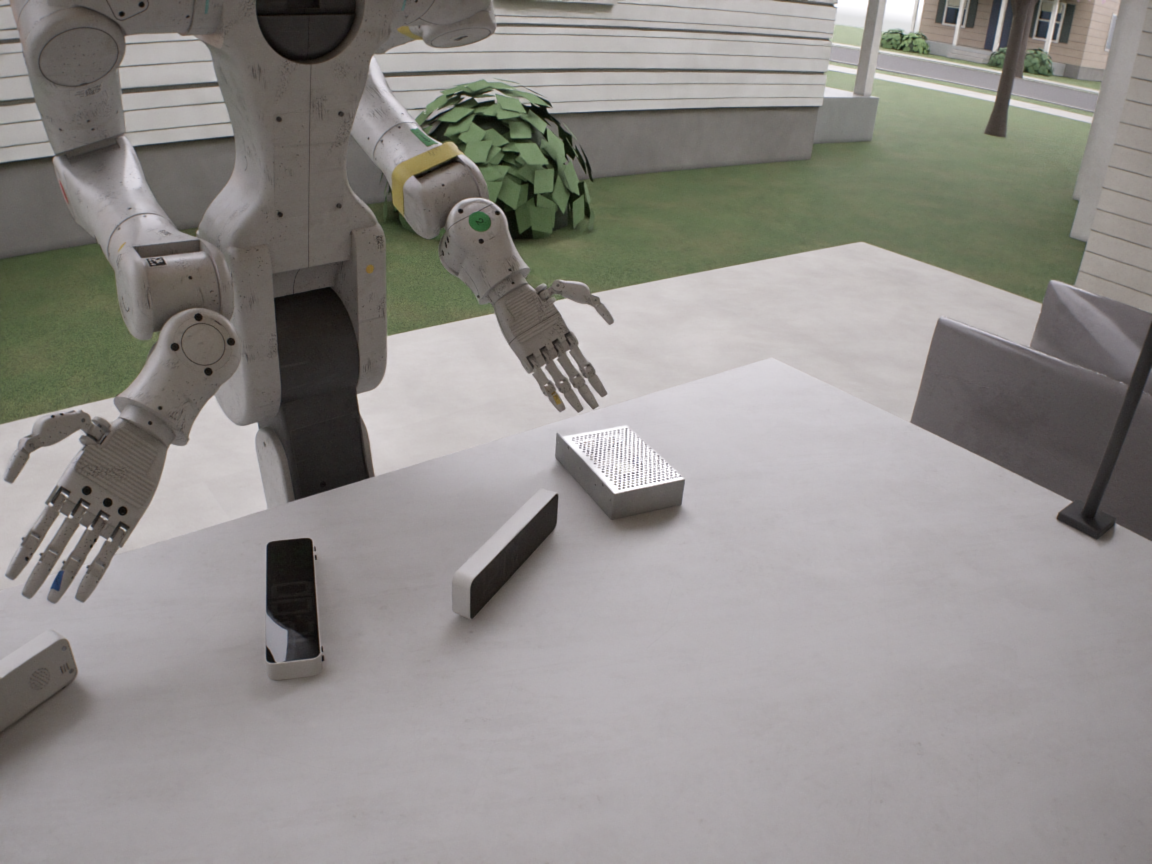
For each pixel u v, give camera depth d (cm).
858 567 98.4
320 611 86.0
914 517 108.5
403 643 82.9
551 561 96.0
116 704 72.5
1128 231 416.1
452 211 108.3
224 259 82.8
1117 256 423.9
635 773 70.9
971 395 197.3
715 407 132.7
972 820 67.6
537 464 114.3
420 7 94.4
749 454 120.3
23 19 72.6
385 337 111.9
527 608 88.7
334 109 93.6
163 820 62.8
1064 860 64.0
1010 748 74.7
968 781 71.3
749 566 97.4
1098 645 87.8
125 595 85.4
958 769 72.5
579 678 80.4
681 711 77.4
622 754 72.6
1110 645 87.8
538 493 98.2
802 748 74.1
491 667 80.9
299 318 105.7
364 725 73.4
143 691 74.3
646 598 91.4
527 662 81.8
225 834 62.4
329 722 73.3
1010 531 106.9
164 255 82.9
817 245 525.2
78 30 72.9
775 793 69.7
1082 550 103.8
